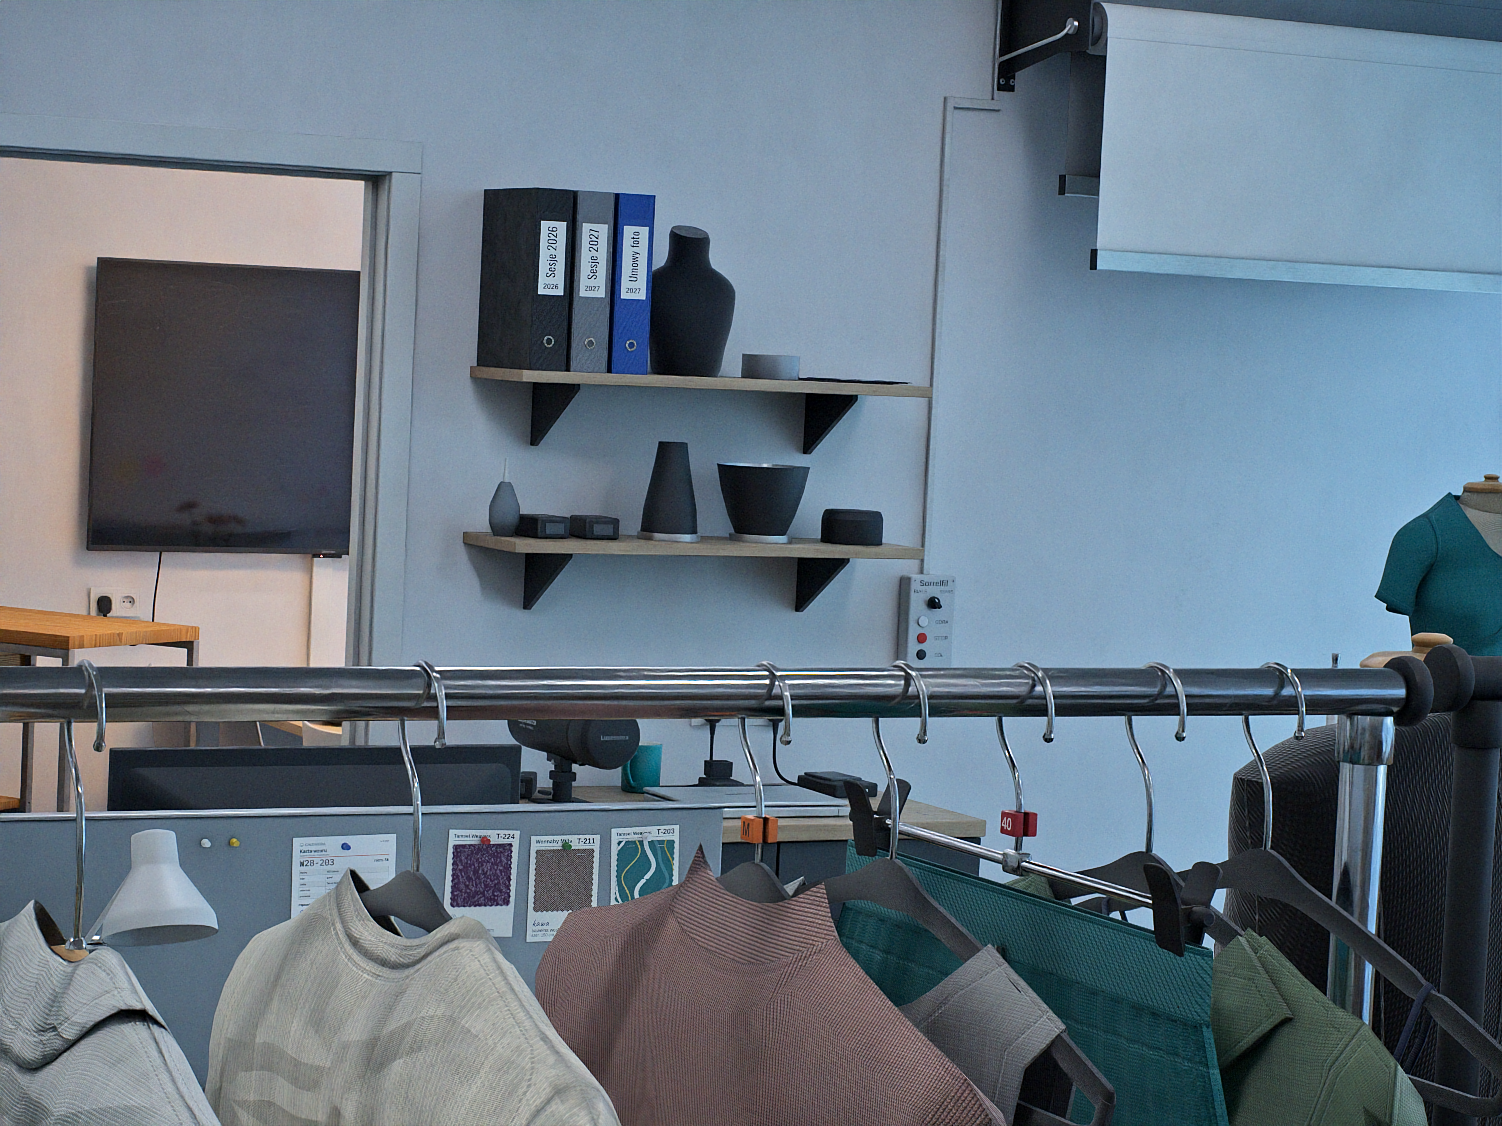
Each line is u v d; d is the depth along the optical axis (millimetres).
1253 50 7387
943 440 7493
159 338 10381
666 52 7142
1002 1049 1665
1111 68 7236
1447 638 2849
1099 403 7656
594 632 7172
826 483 7379
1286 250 7460
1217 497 7809
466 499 7027
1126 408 7688
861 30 7332
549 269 6782
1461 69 7625
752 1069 1707
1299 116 7448
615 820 5100
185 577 10539
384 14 6872
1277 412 7862
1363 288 7938
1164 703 1849
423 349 6962
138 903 4232
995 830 7625
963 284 7485
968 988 1703
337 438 10648
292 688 1636
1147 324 7694
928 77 7410
